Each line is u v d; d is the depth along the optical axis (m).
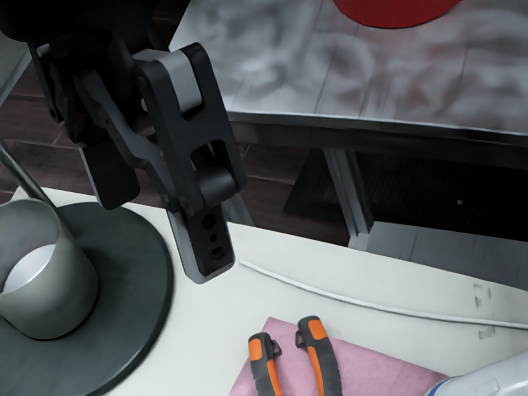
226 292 0.734
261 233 0.745
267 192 1.868
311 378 0.667
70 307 0.741
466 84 0.704
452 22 0.739
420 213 1.683
